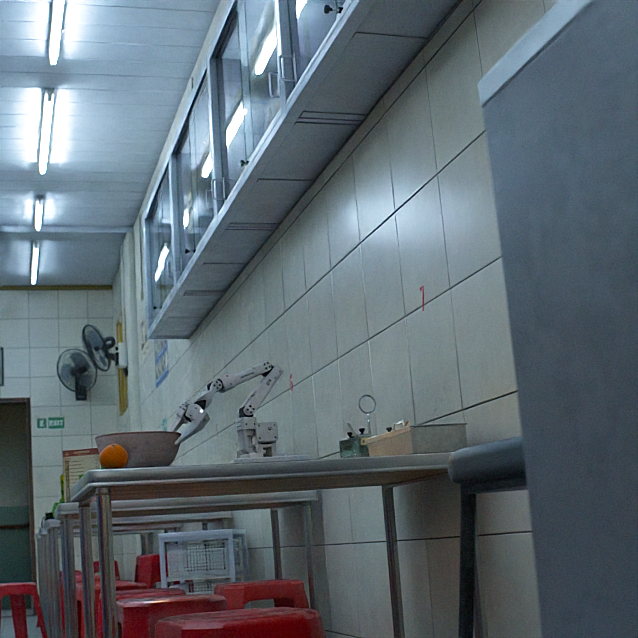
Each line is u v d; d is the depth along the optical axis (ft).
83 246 30.084
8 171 23.686
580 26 2.584
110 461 6.819
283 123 10.081
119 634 8.903
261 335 14.338
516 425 7.165
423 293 8.757
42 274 32.683
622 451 2.437
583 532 2.607
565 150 2.679
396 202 9.342
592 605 2.558
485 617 7.373
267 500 11.409
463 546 4.703
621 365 2.441
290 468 7.090
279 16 10.125
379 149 9.749
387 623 9.649
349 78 9.210
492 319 7.514
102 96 20.207
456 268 8.113
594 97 2.533
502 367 7.368
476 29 7.675
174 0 16.803
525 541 7.033
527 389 2.901
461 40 7.939
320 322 11.646
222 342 16.922
